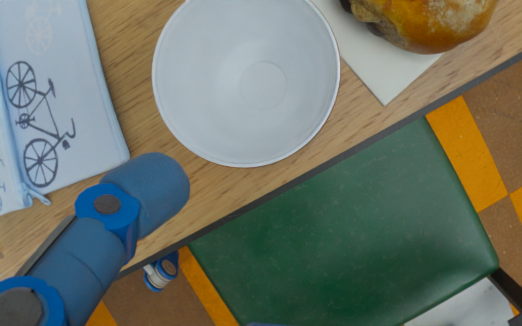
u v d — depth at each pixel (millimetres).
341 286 542
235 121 233
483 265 517
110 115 251
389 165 520
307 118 205
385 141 518
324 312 548
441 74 234
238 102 239
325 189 532
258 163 174
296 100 232
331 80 175
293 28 203
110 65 257
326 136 246
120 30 254
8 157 254
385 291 536
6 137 255
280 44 226
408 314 535
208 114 218
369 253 534
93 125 251
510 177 944
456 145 954
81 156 256
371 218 529
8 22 254
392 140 517
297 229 542
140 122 258
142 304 1090
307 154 248
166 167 103
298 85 231
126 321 1102
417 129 511
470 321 978
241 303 561
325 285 545
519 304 450
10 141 256
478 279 522
